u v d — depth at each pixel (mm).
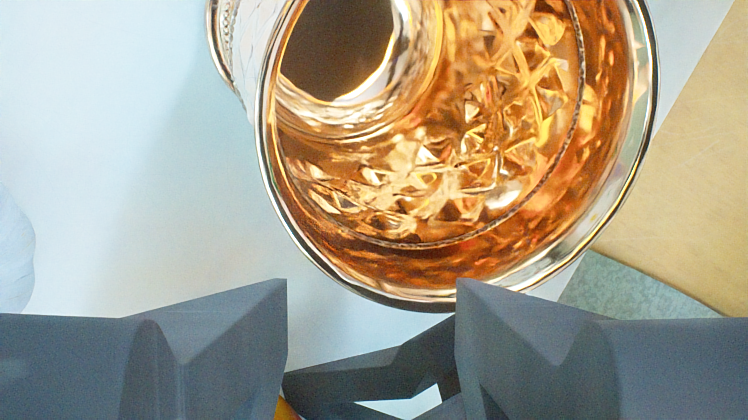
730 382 108
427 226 341
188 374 130
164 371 121
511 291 171
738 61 797
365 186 363
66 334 112
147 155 402
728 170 806
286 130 382
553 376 129
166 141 403
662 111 451
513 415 147
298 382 417
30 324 113
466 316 175
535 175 339
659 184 802
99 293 409
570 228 324
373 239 326
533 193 336
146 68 395
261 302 165
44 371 109
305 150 378
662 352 110
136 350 112
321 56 387
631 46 316
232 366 150
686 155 802
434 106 386
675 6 442
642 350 110
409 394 377
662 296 1372
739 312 794
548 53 344
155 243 410
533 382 137
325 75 389
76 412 108
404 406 451
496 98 364
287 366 434
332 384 404
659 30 443
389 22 391
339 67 390
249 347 159
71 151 395
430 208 350
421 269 321
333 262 305
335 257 306
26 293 369
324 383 407
